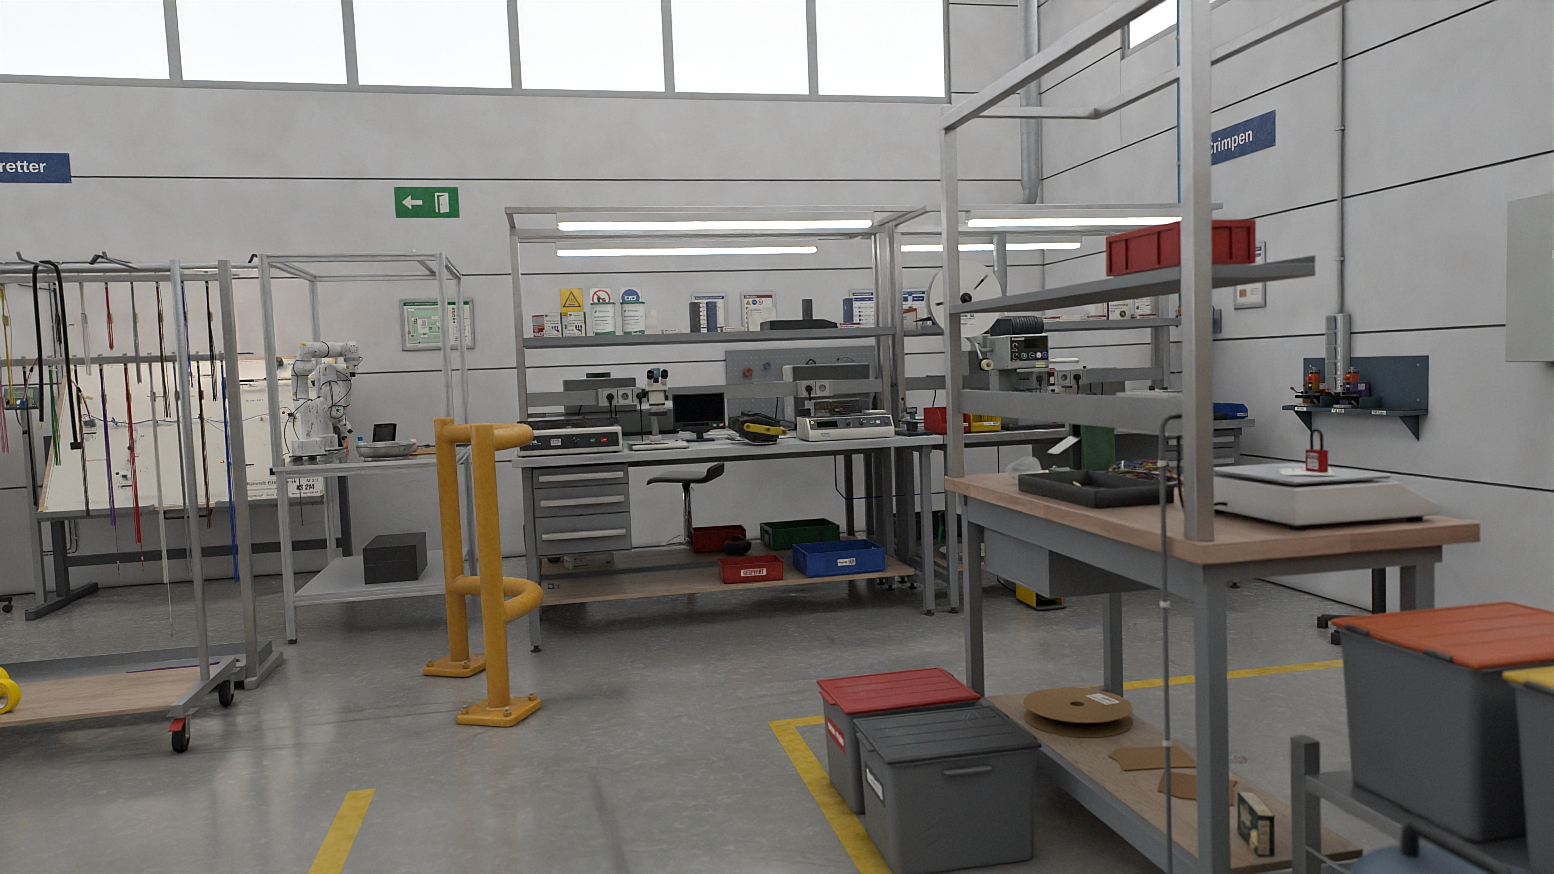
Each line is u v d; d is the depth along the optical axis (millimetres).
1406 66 4488
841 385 5543
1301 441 5211
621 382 5748
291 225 6678
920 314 5820
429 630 5126
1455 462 4340
